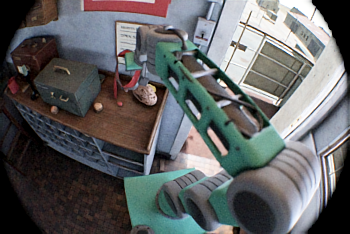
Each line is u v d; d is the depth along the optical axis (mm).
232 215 164
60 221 1012
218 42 630
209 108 181
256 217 119
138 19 618
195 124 218
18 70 691
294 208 90
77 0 535
